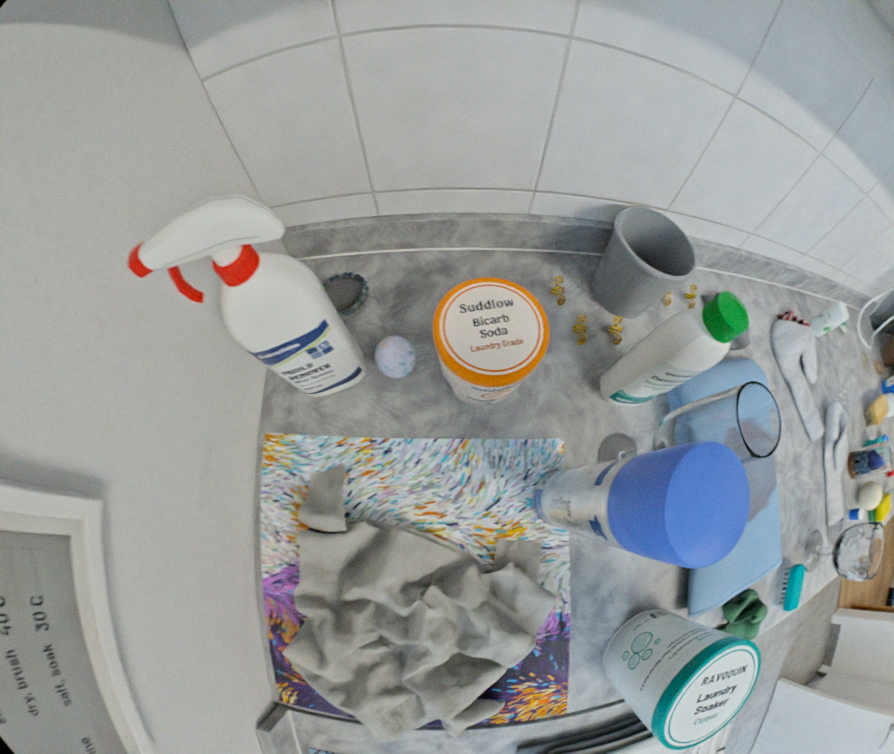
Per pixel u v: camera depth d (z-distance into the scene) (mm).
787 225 324
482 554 318
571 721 234
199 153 206
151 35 81
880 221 205
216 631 200
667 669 169
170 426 209
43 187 60
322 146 283
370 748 217
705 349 215
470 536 324
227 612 228
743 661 138
